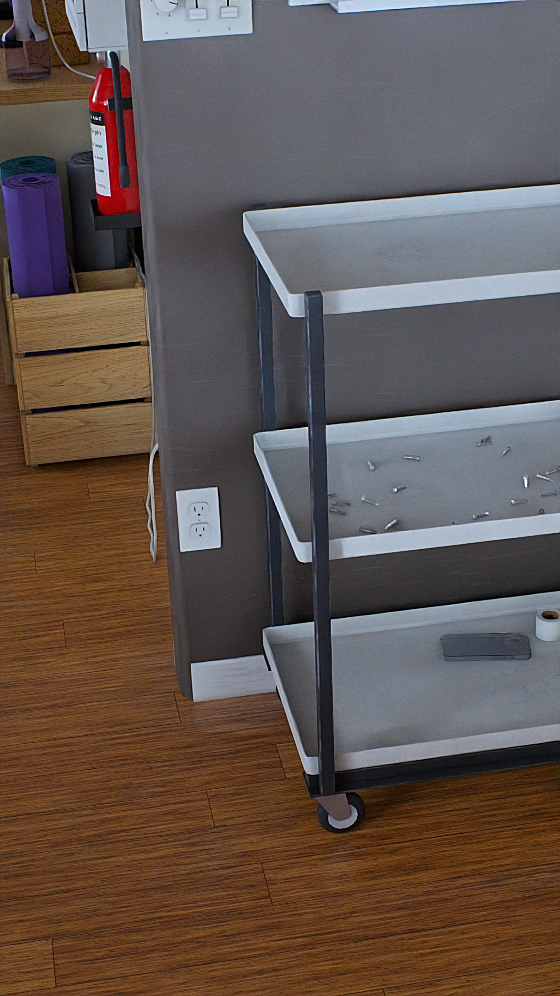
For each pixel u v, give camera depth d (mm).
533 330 2677
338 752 2495
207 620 2809
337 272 2269
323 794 2442
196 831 2537
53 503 3584
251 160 2465
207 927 2339
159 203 2469
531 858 2449
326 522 2237
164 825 2553
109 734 2782
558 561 2885
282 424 2670
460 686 2646
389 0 2323
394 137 2490
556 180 2568
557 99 2510
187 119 2420
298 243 2393
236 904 2381
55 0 3836
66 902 2398
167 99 2402
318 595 2287
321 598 2290
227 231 2508
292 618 2838
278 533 2701
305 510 2425
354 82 2441
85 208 3674
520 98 2498
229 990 2224
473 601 2890
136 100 2415
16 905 2396
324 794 2443
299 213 2460
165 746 2744
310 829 2531
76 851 2503
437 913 2348
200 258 2519
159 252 2504
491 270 2253
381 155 2499
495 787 2610
